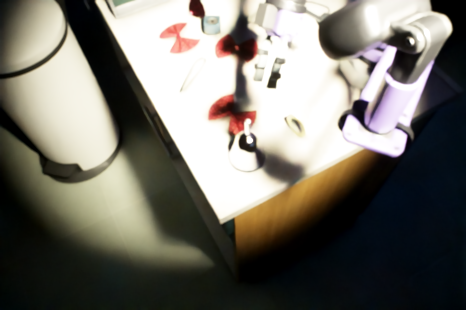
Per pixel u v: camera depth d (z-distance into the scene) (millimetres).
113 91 1970
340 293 1463
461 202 1632
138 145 1807
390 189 1669
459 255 1523
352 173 1002
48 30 1209
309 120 761
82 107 1453
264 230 1011
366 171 1056
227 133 810
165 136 1489
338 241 1561
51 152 1583
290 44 932
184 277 1505
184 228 1603
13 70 1169
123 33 963
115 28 973
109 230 1605
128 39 952
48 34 1202
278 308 1441
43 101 1312
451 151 1755
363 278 1488
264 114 832
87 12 2267
